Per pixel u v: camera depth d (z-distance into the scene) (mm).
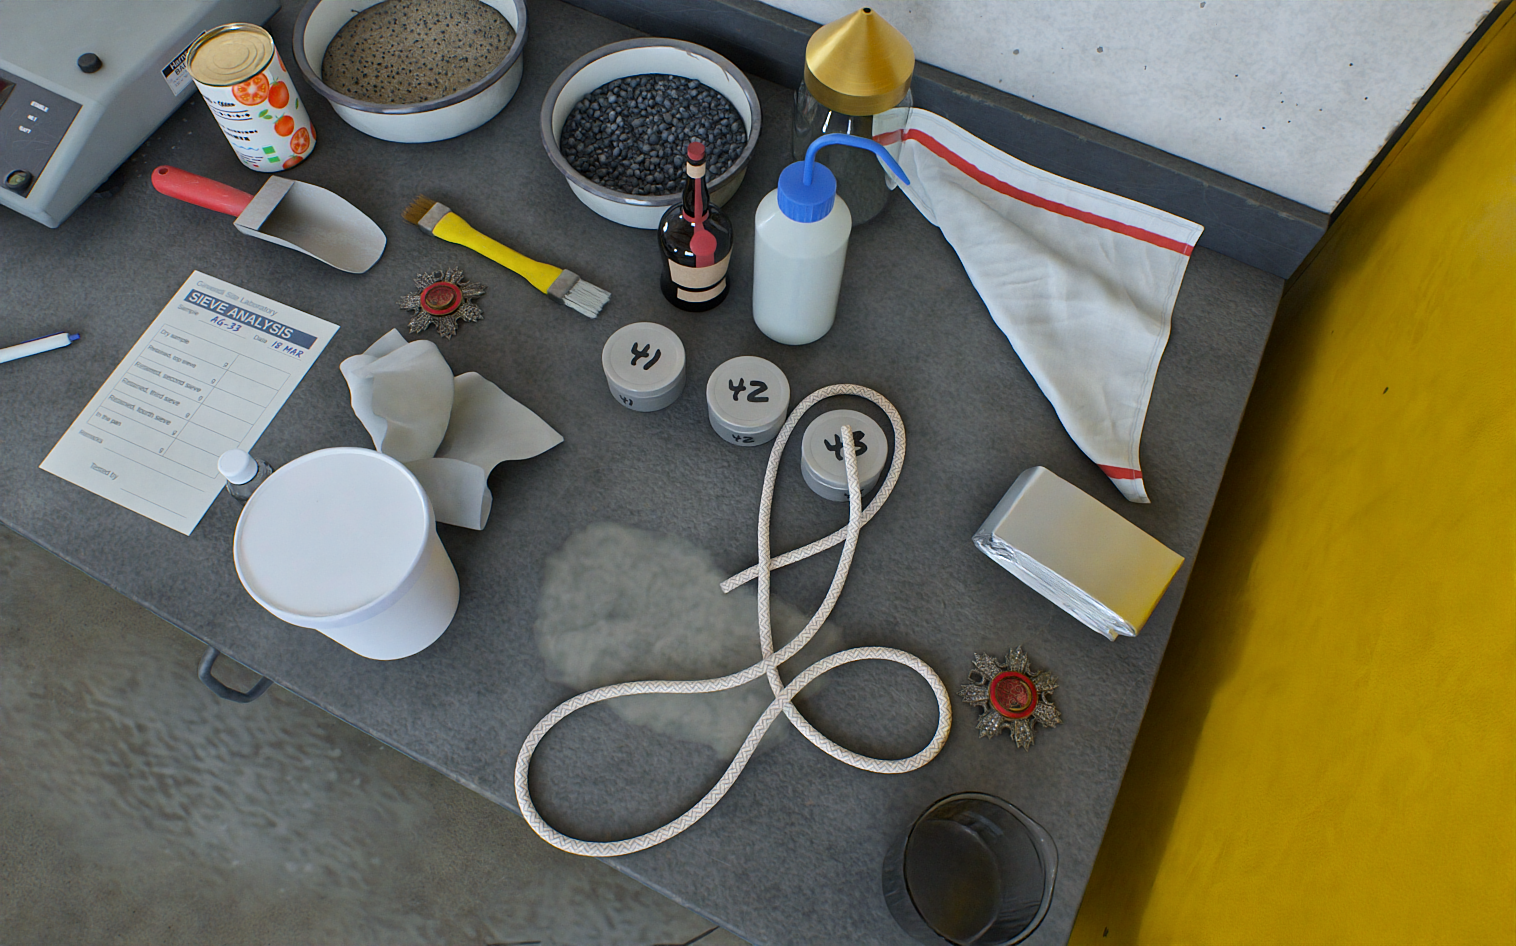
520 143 947
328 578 616
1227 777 647
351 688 718
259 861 1459
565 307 867
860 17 754
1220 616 809
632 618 746
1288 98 781
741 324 865
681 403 829
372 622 641
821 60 777
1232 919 548
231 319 851
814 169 733
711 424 818
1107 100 860
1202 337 872
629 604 751
